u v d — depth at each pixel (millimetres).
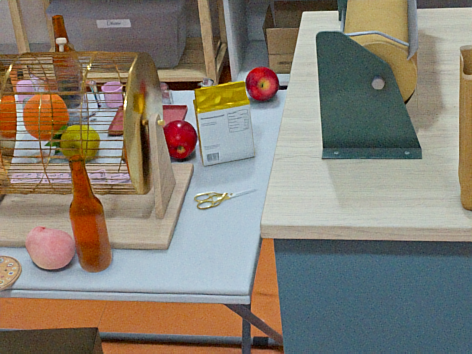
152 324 2656
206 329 2618
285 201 1573
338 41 1599
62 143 2017
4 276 1718
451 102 1801
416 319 1591
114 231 1784
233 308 1799
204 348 2555
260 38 3950
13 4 3647
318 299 1604
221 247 1740
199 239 1767
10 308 2773
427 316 1585
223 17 3899
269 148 2022
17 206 1888
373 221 1503
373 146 1680
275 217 1537
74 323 2690
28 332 2391
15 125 1961
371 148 1681
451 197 1539
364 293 1583
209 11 3565
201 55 3832
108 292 1684
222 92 1935
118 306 2736
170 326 2642
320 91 1646
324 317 1619
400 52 1608
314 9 3782
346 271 1568
